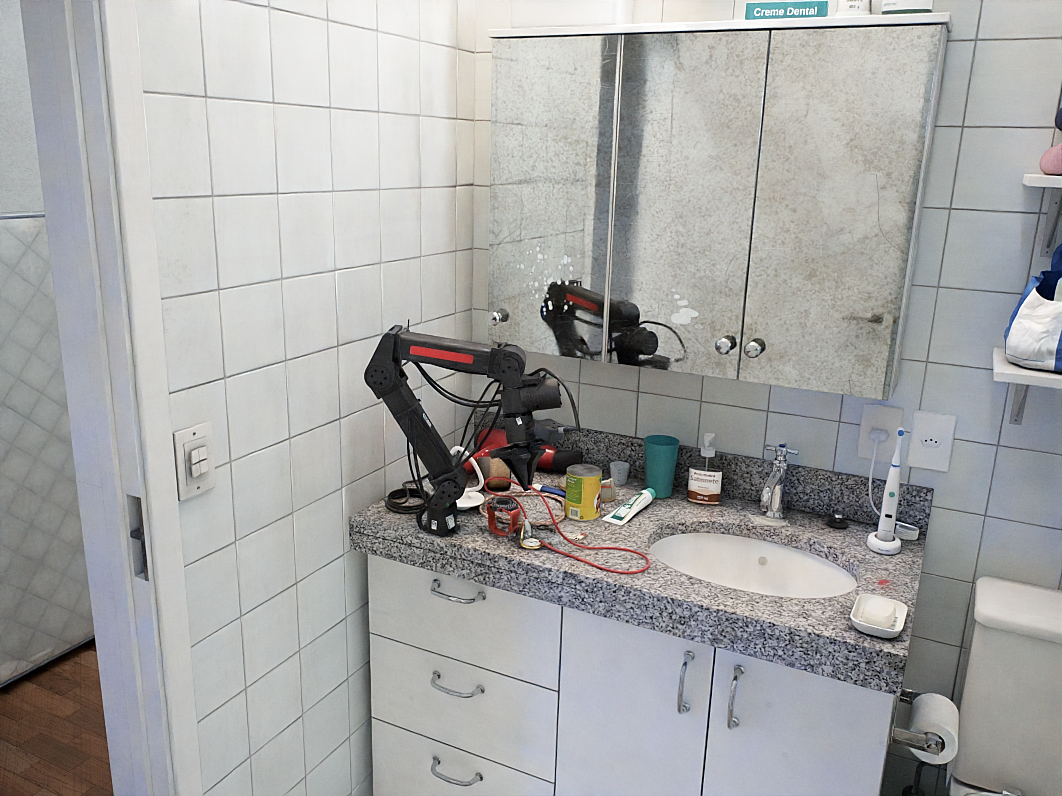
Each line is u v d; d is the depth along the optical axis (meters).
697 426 2.053
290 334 1.653
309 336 1.702
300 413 1.711
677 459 2.070
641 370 2.083
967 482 1.817
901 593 1.604
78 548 2.842
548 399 1.701
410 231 1.955
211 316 1.472
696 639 1.562
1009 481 1.780
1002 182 1.667
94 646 2.915
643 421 2.111
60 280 1.361
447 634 1.884
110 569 1.473
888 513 1.761
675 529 1.892
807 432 1.941
